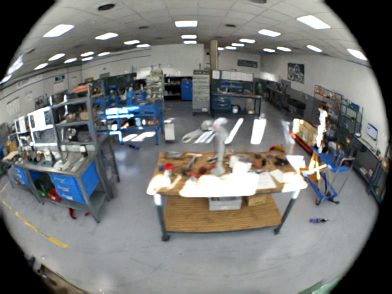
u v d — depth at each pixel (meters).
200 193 1.539
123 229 2.065
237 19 3.008
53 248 1.413
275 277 1.299
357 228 1.342
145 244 1.880
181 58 8.454
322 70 4.334
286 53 6.891
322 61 4.135
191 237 2.011
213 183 1.607
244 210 2.118
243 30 4.081
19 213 1.653
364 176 2.235
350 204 1.937
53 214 2.019
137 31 4.166
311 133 3.637
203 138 4.703
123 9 2.031
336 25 1.055
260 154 2.111
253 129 5.337
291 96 7.420
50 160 1.898
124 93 6.224
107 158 2.677
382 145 1.616
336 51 2.520
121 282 1.310
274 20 2.420
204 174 1.766
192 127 5.451
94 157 2.110
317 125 4.774
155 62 8.559
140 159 3.752
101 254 1.621
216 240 1.952
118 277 1.366
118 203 2.521
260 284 1.266
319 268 1.138
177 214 2.104
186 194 1.549
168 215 2.085
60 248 1.474
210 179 1.669
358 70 2.170
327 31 1.592
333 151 2.084
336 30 1.250
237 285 1.319
